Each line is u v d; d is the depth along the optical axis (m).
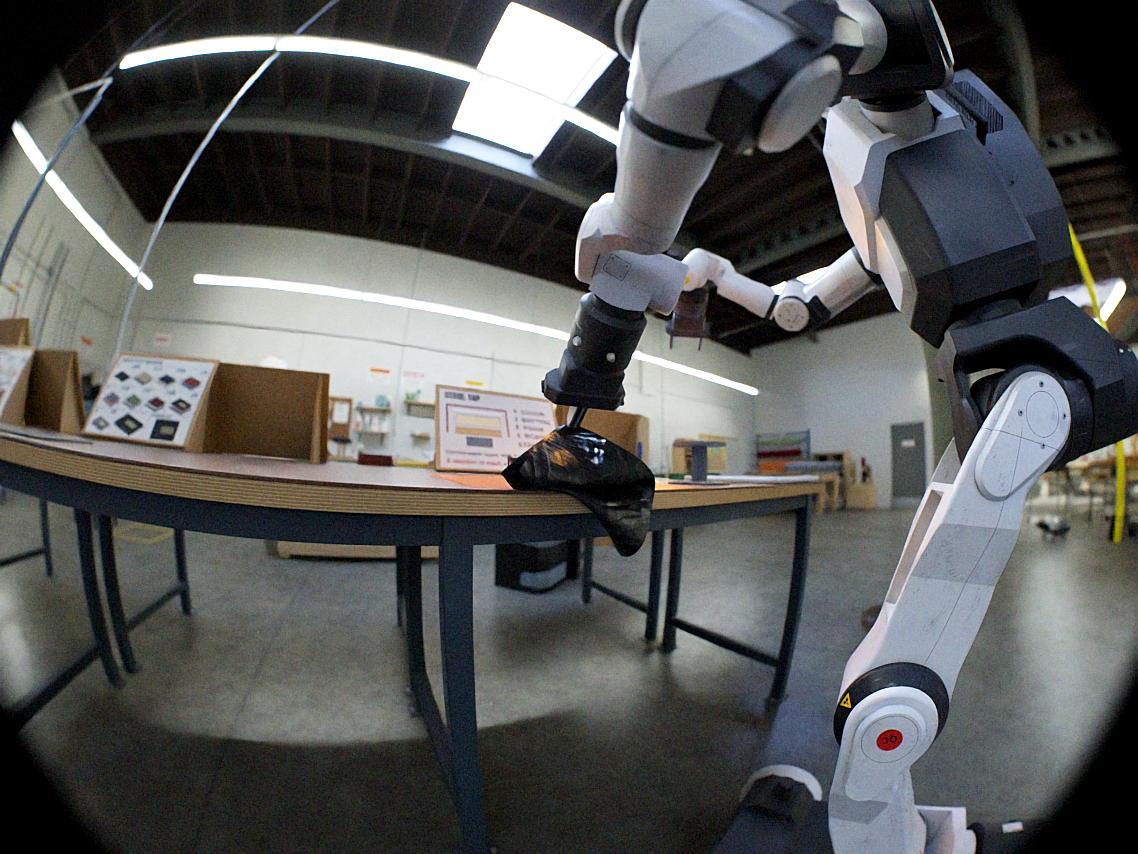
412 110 3.016
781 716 0.849
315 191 4.101
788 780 0.395
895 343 6.203
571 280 6.948
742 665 1.255
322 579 1.998
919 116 0.147
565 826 0.512
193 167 2.409
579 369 0.451
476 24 1.968
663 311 0.373
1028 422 0.135
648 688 1.162
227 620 1.100
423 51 2.204
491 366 6.013
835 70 0.085
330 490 0.355
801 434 8.610
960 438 0.243
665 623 1.524
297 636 1.206
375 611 1.691
